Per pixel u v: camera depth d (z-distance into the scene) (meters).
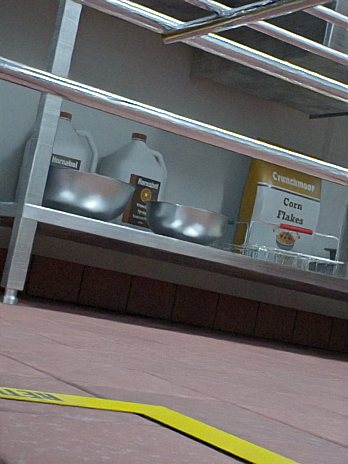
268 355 1.835
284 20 2.333
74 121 2.575
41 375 0.706
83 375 0.767
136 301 2.696
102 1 0.259
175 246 1.991
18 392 0.582
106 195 2.039
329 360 2.227
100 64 2.610
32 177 1.814
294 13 2.303
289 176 2.768
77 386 0.693
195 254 2.019
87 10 2.582
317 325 3.060
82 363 0.871
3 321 1.267
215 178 2.831
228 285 2.875
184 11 2.607
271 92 2.688
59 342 1.097
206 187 2.816
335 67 2.305
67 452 0.427
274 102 2.936
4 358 0.777
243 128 2.878
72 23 1.844
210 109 2.810
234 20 0.241
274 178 2.728
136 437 0.506
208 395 0.821
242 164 2.882
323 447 0.623
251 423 0.676
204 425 0.603
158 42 2.705
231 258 2.070
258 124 2.907
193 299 2.800
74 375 0.753
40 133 1.819
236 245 2.488
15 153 2.489
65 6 1.836
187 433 0.555
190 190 2.786
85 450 0.440
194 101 2.779
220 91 2.826
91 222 1.883
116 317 2.248
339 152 3.086
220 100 2.828
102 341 1.258
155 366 1.013
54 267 2.555
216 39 0.279
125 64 2.651
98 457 0.429
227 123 2.845
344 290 2.249
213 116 2.817
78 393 0.646
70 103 2.567
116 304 2.662
